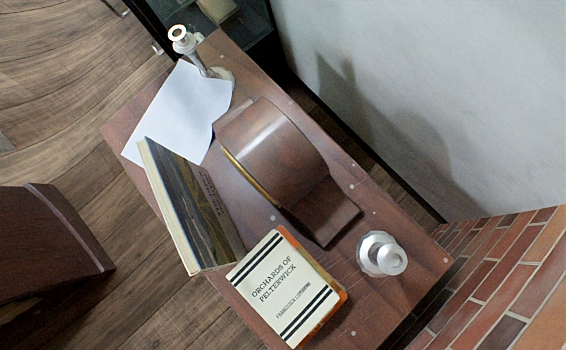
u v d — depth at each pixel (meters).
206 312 1.370
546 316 0.439
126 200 1.489
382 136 1.261
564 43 0.415
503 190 0.846
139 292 1.376
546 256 0.573
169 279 1.401
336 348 0.647
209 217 0.584
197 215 0.532
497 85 0.588
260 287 0.602
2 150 1.522
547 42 0.437
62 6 1.775
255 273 0.609
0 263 1.110
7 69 1.653
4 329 1.252
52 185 1.482
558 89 0.481
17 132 1.563
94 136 1.571
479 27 0.522
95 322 1.337
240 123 0.538
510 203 0.866
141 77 1.670
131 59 1.700
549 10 0.398
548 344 0.397
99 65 1.685
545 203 0.731
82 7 1.783
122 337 1.322
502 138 0.690
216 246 0.540
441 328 0.695
